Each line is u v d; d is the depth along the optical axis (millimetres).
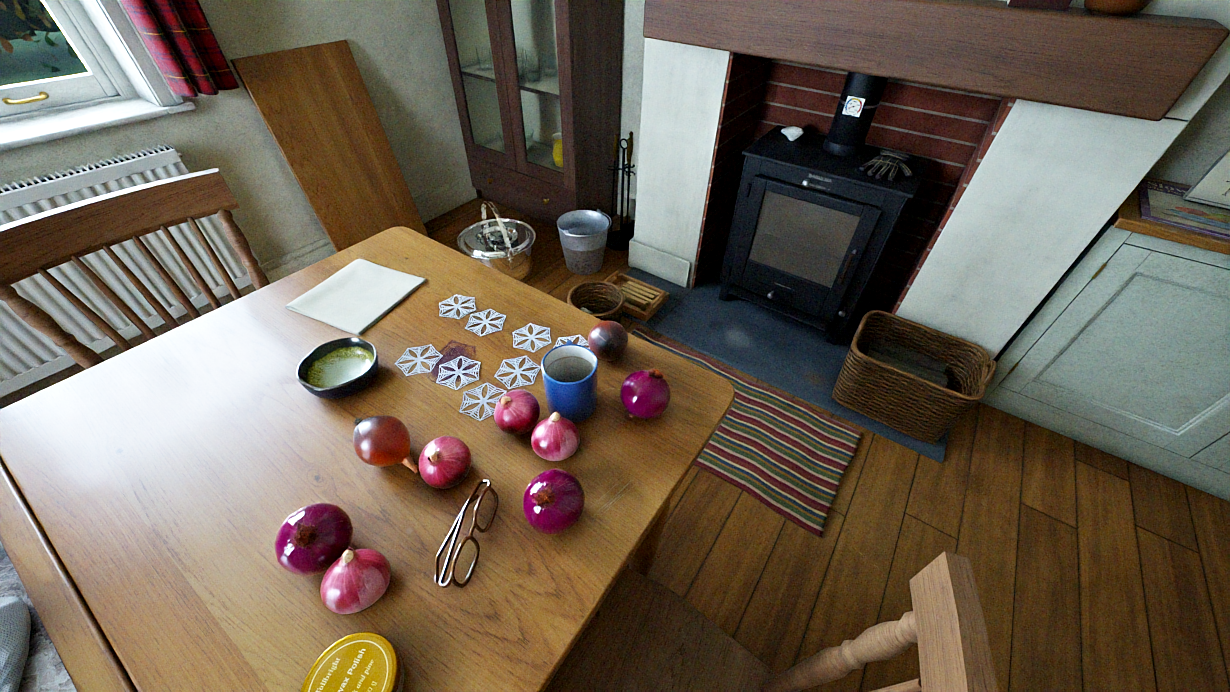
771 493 1470
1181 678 1147
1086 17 1004
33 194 1398
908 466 1562
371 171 2169
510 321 905
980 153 1357
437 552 583
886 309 2153
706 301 2168
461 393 771
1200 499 1499
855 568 1317
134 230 978
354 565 511
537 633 521
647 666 758
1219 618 1246
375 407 746
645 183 2062
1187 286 1274
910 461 1577
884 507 1453
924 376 1649
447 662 500
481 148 2581
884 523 1416
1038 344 1552
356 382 734
